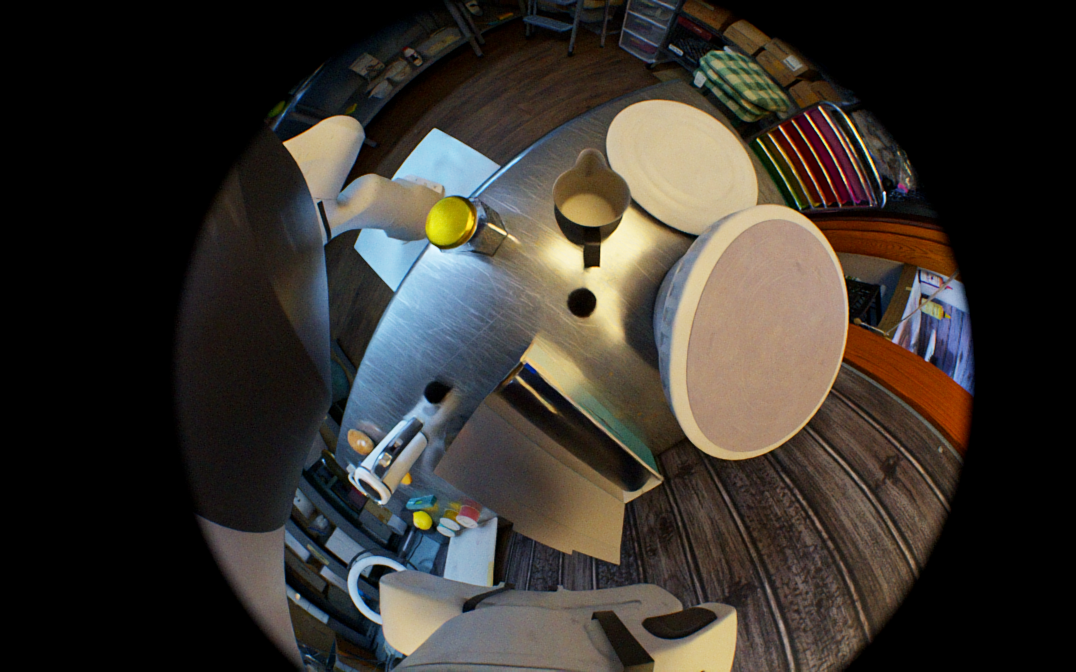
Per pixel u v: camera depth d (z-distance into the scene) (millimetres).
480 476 242
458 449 241
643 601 96
